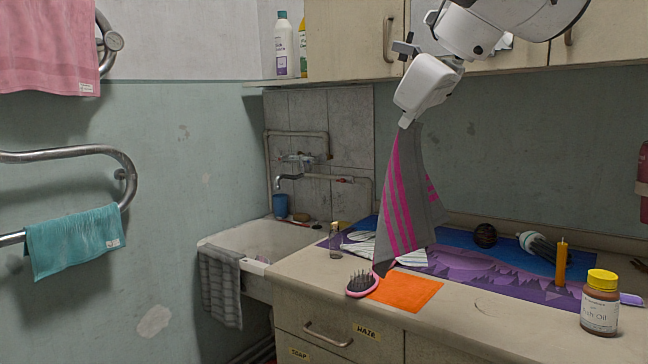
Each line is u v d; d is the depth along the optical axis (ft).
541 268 3.317
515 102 3.846
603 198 3.579
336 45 3.473
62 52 3.509
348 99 4.943
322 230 5.210
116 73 4.209
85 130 4.027
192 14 4.832
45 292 3.901
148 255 4.678
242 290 4.645
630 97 3.337
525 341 2.407
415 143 2.264
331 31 3.477
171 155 4.780
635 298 2.744
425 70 1.823
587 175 3.615
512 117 3.887
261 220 5.740
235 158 5.548
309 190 5.633
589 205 3.652
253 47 5.619
